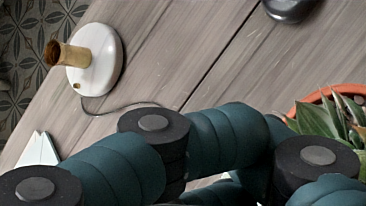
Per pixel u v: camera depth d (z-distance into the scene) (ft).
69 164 0.414
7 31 7.676
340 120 1.235
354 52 1.497
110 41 1.969
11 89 7.530
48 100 2.222
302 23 1.594
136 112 0.479
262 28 1.671
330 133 1.226
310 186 0.465
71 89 2.146
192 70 1.813
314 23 1.572
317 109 1.197
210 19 1.784
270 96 1.641
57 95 2.192
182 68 1.837
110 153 0.425
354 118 1.213
